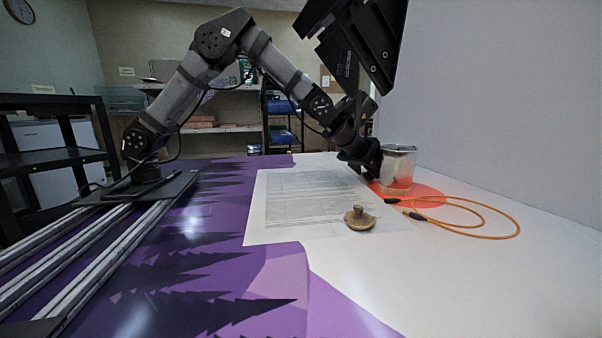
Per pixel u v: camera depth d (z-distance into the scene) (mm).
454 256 298
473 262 286
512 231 356
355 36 181
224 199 490
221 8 3831
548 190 416
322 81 4504
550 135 408
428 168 712
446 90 626
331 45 236
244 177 644
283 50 4212
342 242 331
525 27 435
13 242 1153
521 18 441
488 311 218
